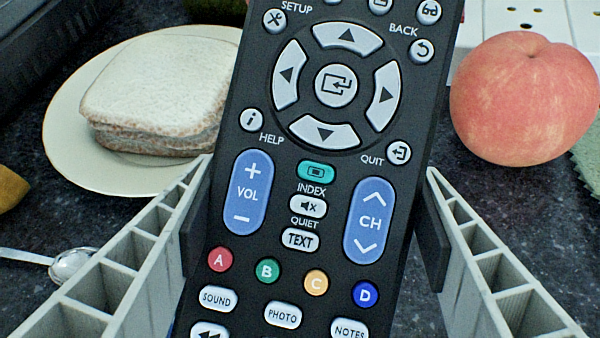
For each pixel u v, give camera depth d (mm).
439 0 105
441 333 246
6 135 376
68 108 364
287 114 106
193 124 307
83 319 67
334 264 104
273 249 105
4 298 280
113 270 76
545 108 259
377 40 104
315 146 107
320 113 105
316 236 104
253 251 105
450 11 105
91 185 307
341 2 109
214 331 104
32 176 344
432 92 104
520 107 262
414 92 105
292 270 105
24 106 399
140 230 85
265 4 107
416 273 269
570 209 288
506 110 266
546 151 274
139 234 85
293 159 106
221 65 334
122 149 339
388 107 103
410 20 105
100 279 78
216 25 417
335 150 107
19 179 305
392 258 104
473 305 76
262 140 106
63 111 361
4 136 376
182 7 484
